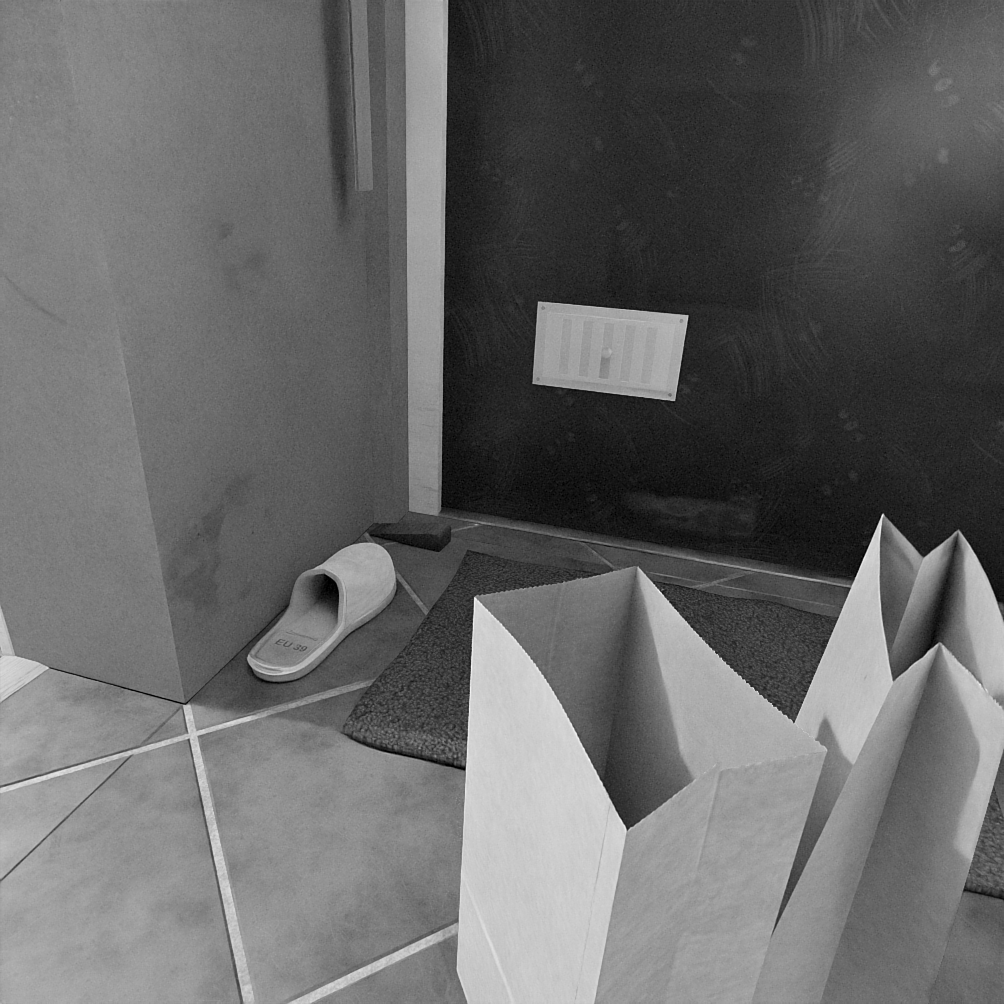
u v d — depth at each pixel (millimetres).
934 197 831
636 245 945
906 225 849
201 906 545
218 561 763
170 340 641
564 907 309
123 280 579
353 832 612
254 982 496
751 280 921
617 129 898
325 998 489
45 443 657
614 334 994
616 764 462
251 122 701
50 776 655
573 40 873
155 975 497
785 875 314
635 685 426
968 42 768
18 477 685
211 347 697
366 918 542
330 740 709
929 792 338
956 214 831
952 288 861
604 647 430
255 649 801
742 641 881
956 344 883
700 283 941
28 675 773
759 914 322
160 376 636
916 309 881
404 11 896
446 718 728
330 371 932
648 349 991
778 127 848
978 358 882
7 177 555
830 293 901
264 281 763
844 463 978
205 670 772
